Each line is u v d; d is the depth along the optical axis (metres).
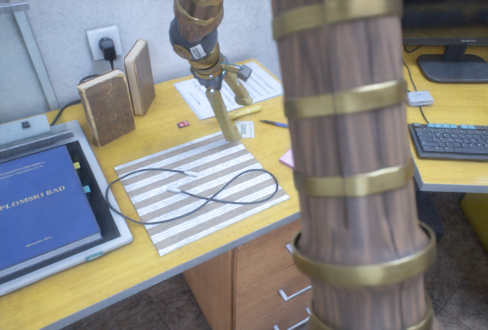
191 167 1.027
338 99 0.277
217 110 0.961
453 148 1.072
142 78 1.133
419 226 0.354
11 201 0.879
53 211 0.861
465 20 1.271
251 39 1.411
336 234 0.302
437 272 1.687
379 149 0.287
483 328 1.525
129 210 0.927
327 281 0.304
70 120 1.162
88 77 1.151
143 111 1.170
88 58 1.169
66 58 1.139
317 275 0.309
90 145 1.086
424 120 1.193
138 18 1.170
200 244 0.864
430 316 0.323
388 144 0.287
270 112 1.209
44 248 0.795
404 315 0.310
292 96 0.300
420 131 1.120
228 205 0.938
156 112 1.198
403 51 1.490
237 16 1.328
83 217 0.851
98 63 1.192
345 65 0.272
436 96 1.284
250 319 1.210
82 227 0.832
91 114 1.008
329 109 0.282
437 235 1.384
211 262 1.144
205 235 0.878
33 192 0.899
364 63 0.273
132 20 1.165
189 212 0.914
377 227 0.293
